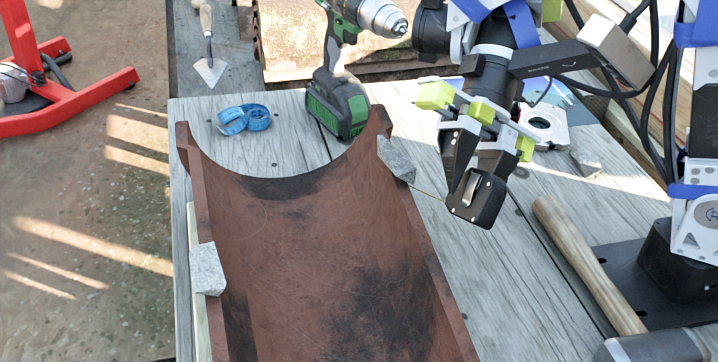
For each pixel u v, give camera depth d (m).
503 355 0.643
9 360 1.564
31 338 1.617
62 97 2.327
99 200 2.035
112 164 2.181
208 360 0.586
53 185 2.078
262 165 0.860
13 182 2.078
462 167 0.611
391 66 1.248
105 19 3.027
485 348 0.648
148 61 2.742
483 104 0.610
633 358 0.598
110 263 1.830
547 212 0.780
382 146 0.681
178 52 1.357
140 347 1.616
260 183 0.801
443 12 0.656
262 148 0.890
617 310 0.661
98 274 1.795
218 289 0.537
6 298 1.710
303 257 0.703
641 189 0.870
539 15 0.653
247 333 0.582
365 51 1.214
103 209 2.004
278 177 0.842
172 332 1.658
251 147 0.890
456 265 0.737
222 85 1.263
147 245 1.894
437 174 0.868
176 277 0.697
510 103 0.635
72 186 2.080
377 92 1.027
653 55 0.573
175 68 2.729
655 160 0.636
